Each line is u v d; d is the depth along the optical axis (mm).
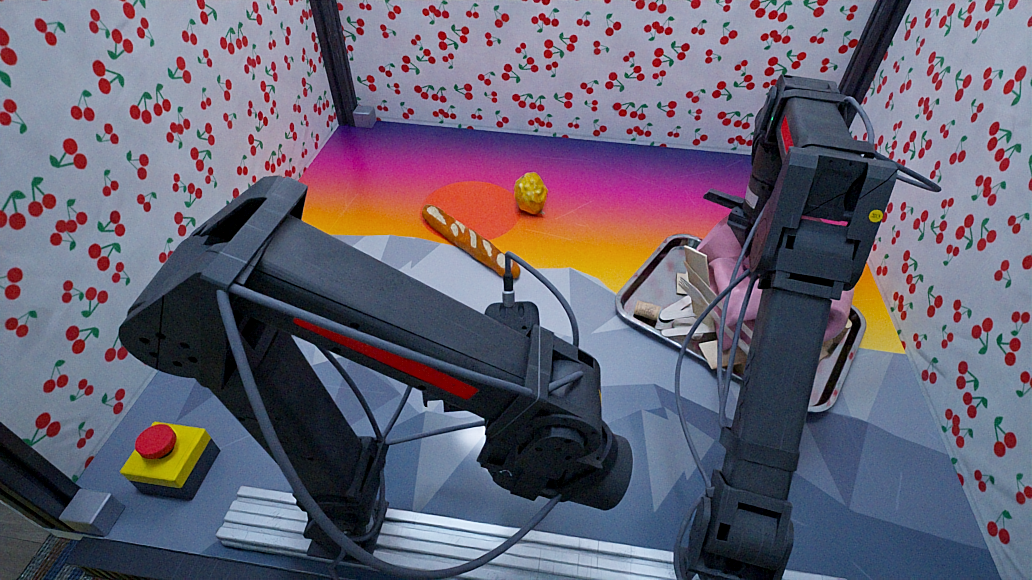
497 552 361
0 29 541
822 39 1052
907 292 868
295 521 630
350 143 1242
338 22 1150
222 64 868
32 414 621
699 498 542
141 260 752
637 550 615
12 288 582
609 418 765
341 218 1057
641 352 846
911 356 839
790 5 1020
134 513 663
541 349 385
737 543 499
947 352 762
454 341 352
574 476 438
